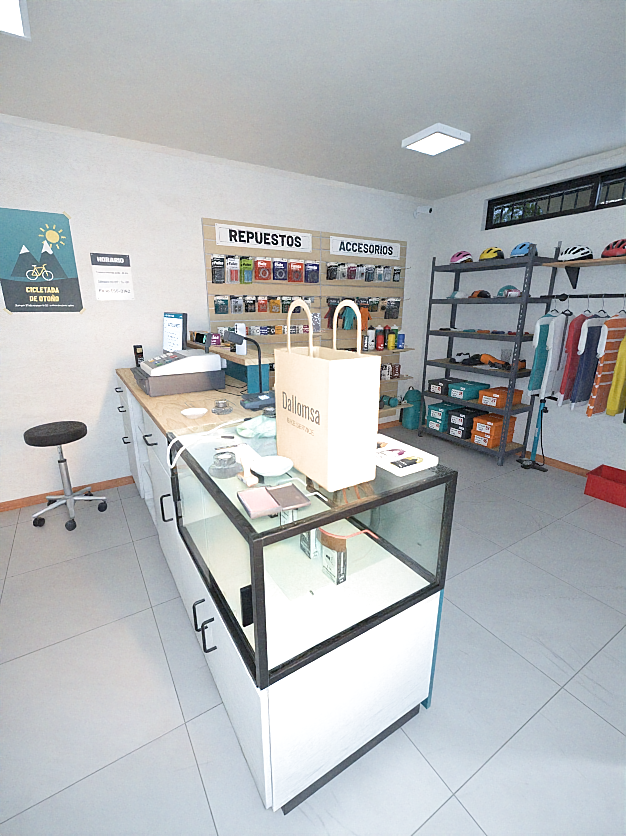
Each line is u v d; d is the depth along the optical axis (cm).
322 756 104.8
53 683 142.8
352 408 90.5
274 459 109.2
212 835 101.7
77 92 193.6
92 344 267.4
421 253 406.3
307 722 97.7
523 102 203.8
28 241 236.1
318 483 97.0
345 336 377.8
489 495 283.8
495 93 195.1
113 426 287.3
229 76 180.3
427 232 403.7
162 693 139.1
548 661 151.3
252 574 78.4
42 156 230.3
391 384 426.8
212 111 212.7
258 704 89.1
